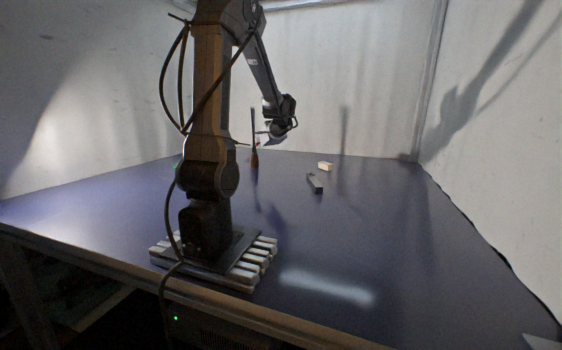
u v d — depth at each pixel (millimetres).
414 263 409
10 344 1068
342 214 589
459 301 330
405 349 265
